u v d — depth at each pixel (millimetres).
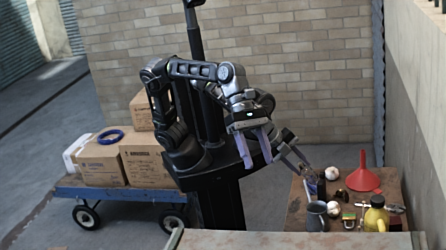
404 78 1663
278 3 3178
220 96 1385
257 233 1238
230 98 1144
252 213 2939
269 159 1141
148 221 3048
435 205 1117
